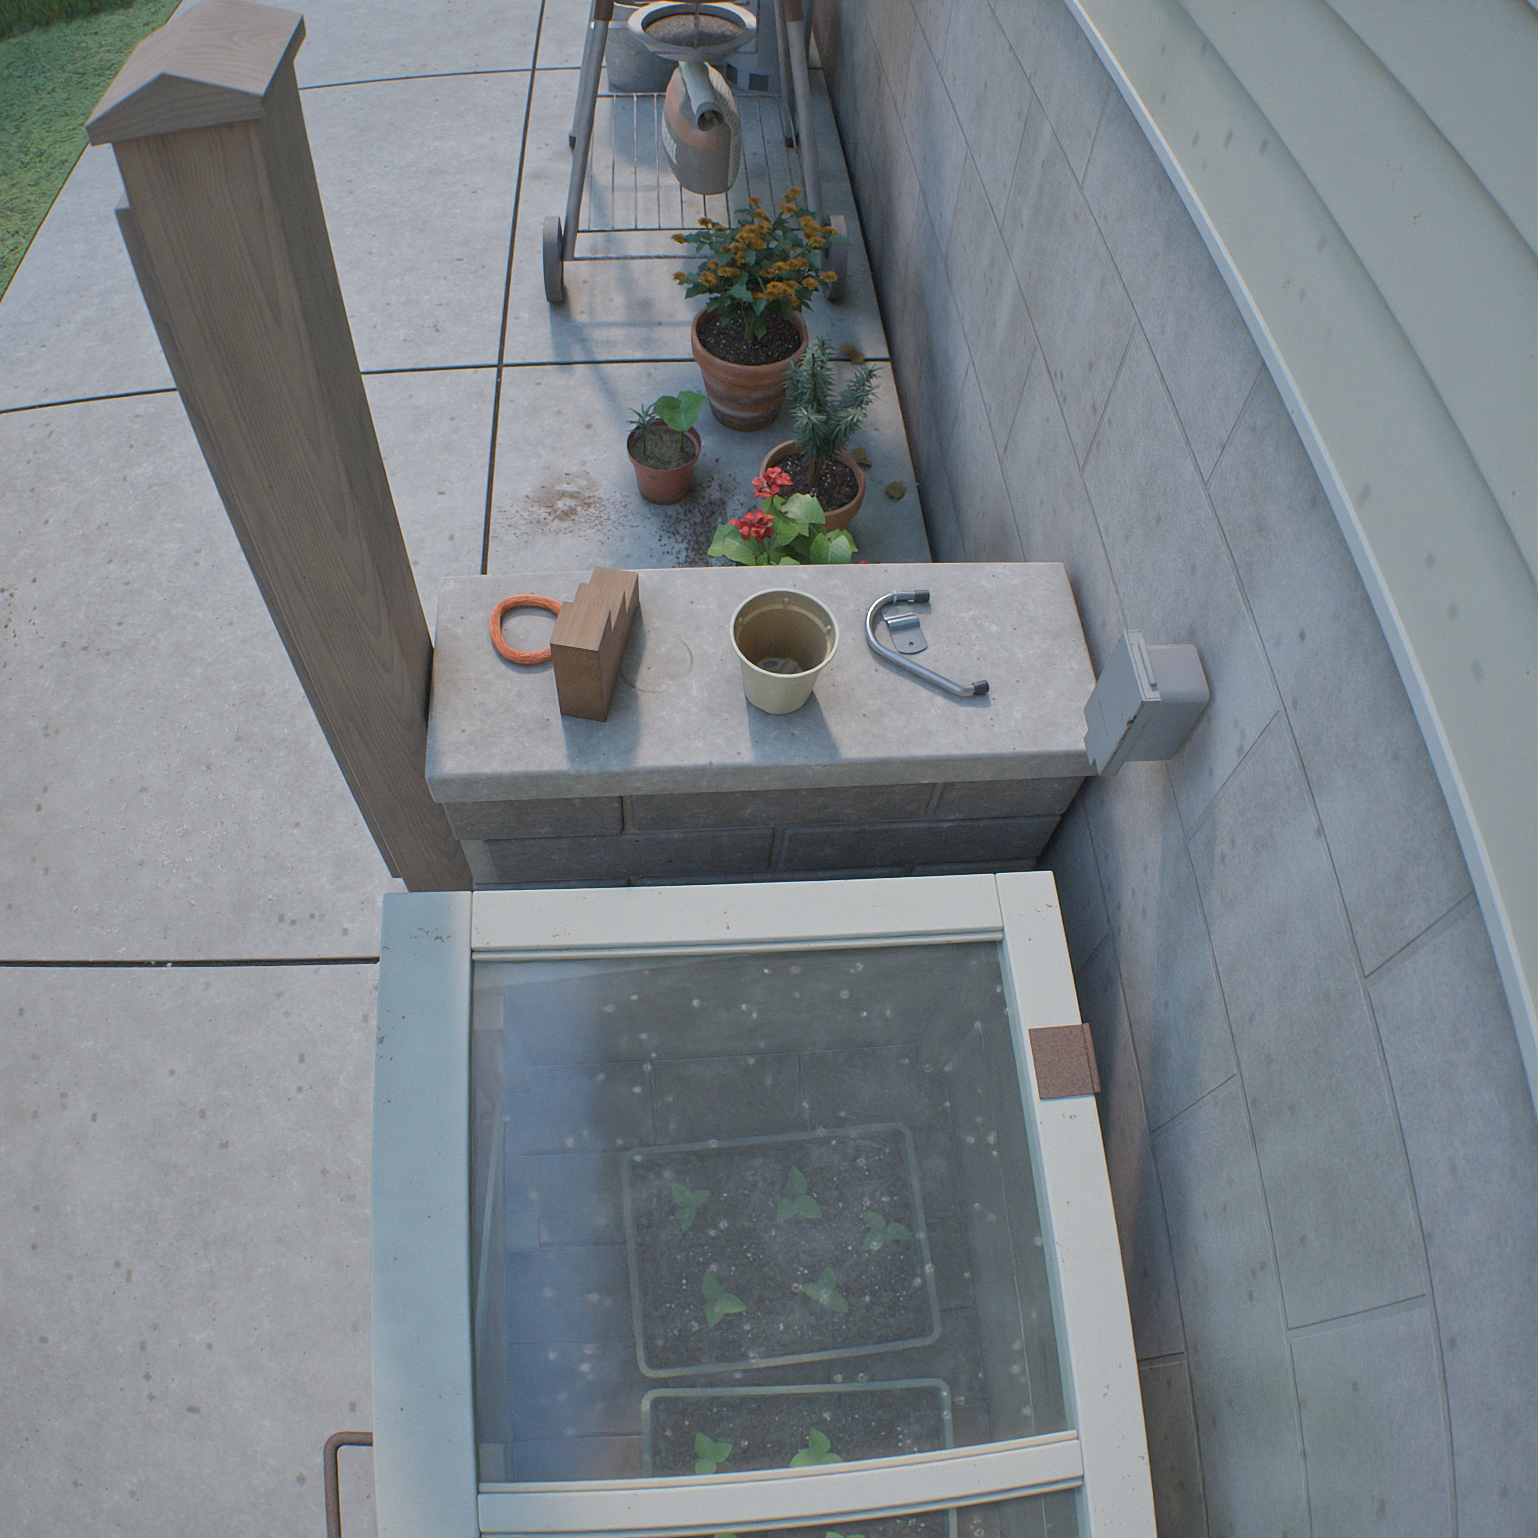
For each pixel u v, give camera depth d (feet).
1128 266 3.354
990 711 3.669
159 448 5.982
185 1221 4.089
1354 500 2.265
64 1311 3.842
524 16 8.585
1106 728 3.191
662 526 5.895
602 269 6.883
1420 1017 2.123
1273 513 2.651
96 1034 4.412
